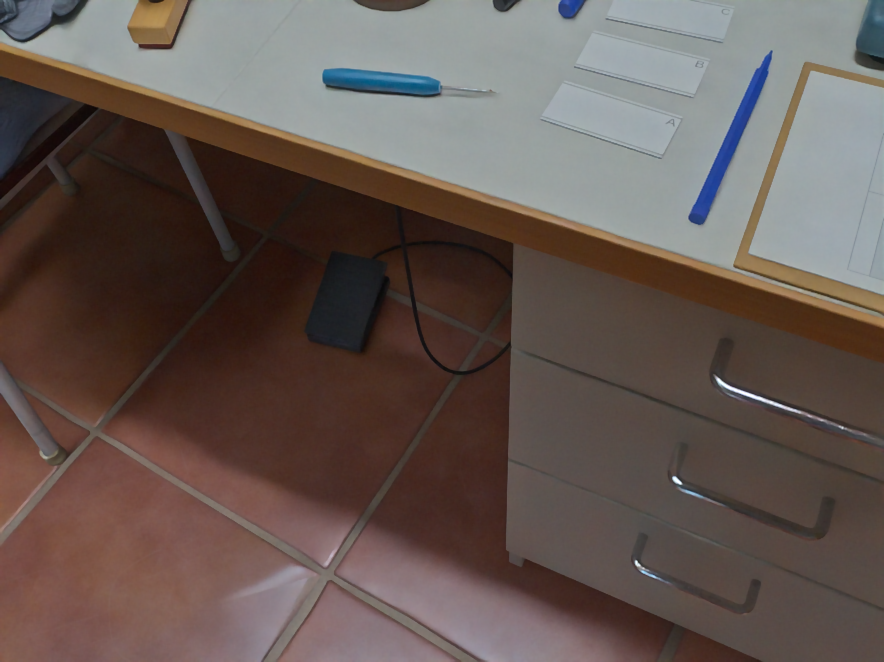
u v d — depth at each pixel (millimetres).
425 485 1179
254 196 1488
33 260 1438
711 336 508
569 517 842
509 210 468
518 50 536
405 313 1337
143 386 1291
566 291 536
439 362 1217
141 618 1103
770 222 446
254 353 1312
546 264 522
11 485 1215
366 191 513
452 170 485
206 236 1444
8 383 1080
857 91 494
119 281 1403
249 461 1214
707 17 541
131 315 1364
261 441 1230
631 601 965
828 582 705
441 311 1336
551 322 572
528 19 552
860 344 430
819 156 469
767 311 441
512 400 691
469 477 1182
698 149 483
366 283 1304
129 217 1477
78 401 1284
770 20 538
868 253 432
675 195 465
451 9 562
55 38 569
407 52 541
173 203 1489
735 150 481
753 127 489
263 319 1346
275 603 1103
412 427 1229
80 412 1273
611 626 1064
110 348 1332
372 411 1246
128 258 1428
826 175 462
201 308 1367
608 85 515
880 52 497
